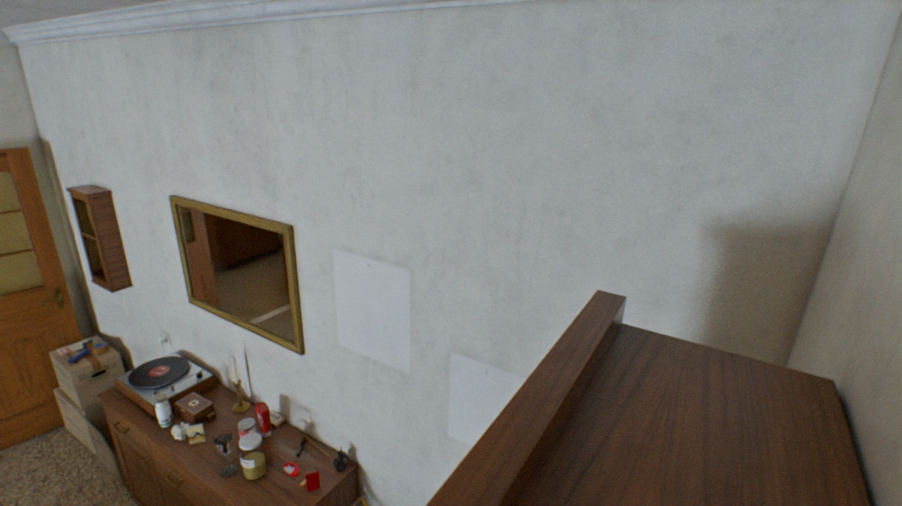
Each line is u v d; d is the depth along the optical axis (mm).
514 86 1182
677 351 706
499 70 1191
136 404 2373
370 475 2038
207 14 1683
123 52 2160
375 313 1714
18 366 3082
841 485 464
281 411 2302
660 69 994
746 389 618
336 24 1433
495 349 1458
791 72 875
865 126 836
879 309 571
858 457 523
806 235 936
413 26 1289
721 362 679
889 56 781
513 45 1153
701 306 1087
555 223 1229
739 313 1047
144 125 2241
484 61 1206
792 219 942
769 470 483
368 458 2008
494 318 1426
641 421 553
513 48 1155
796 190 924
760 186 956
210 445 2123
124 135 2381
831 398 602
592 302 748
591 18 1039
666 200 1064
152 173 2331
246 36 1668
